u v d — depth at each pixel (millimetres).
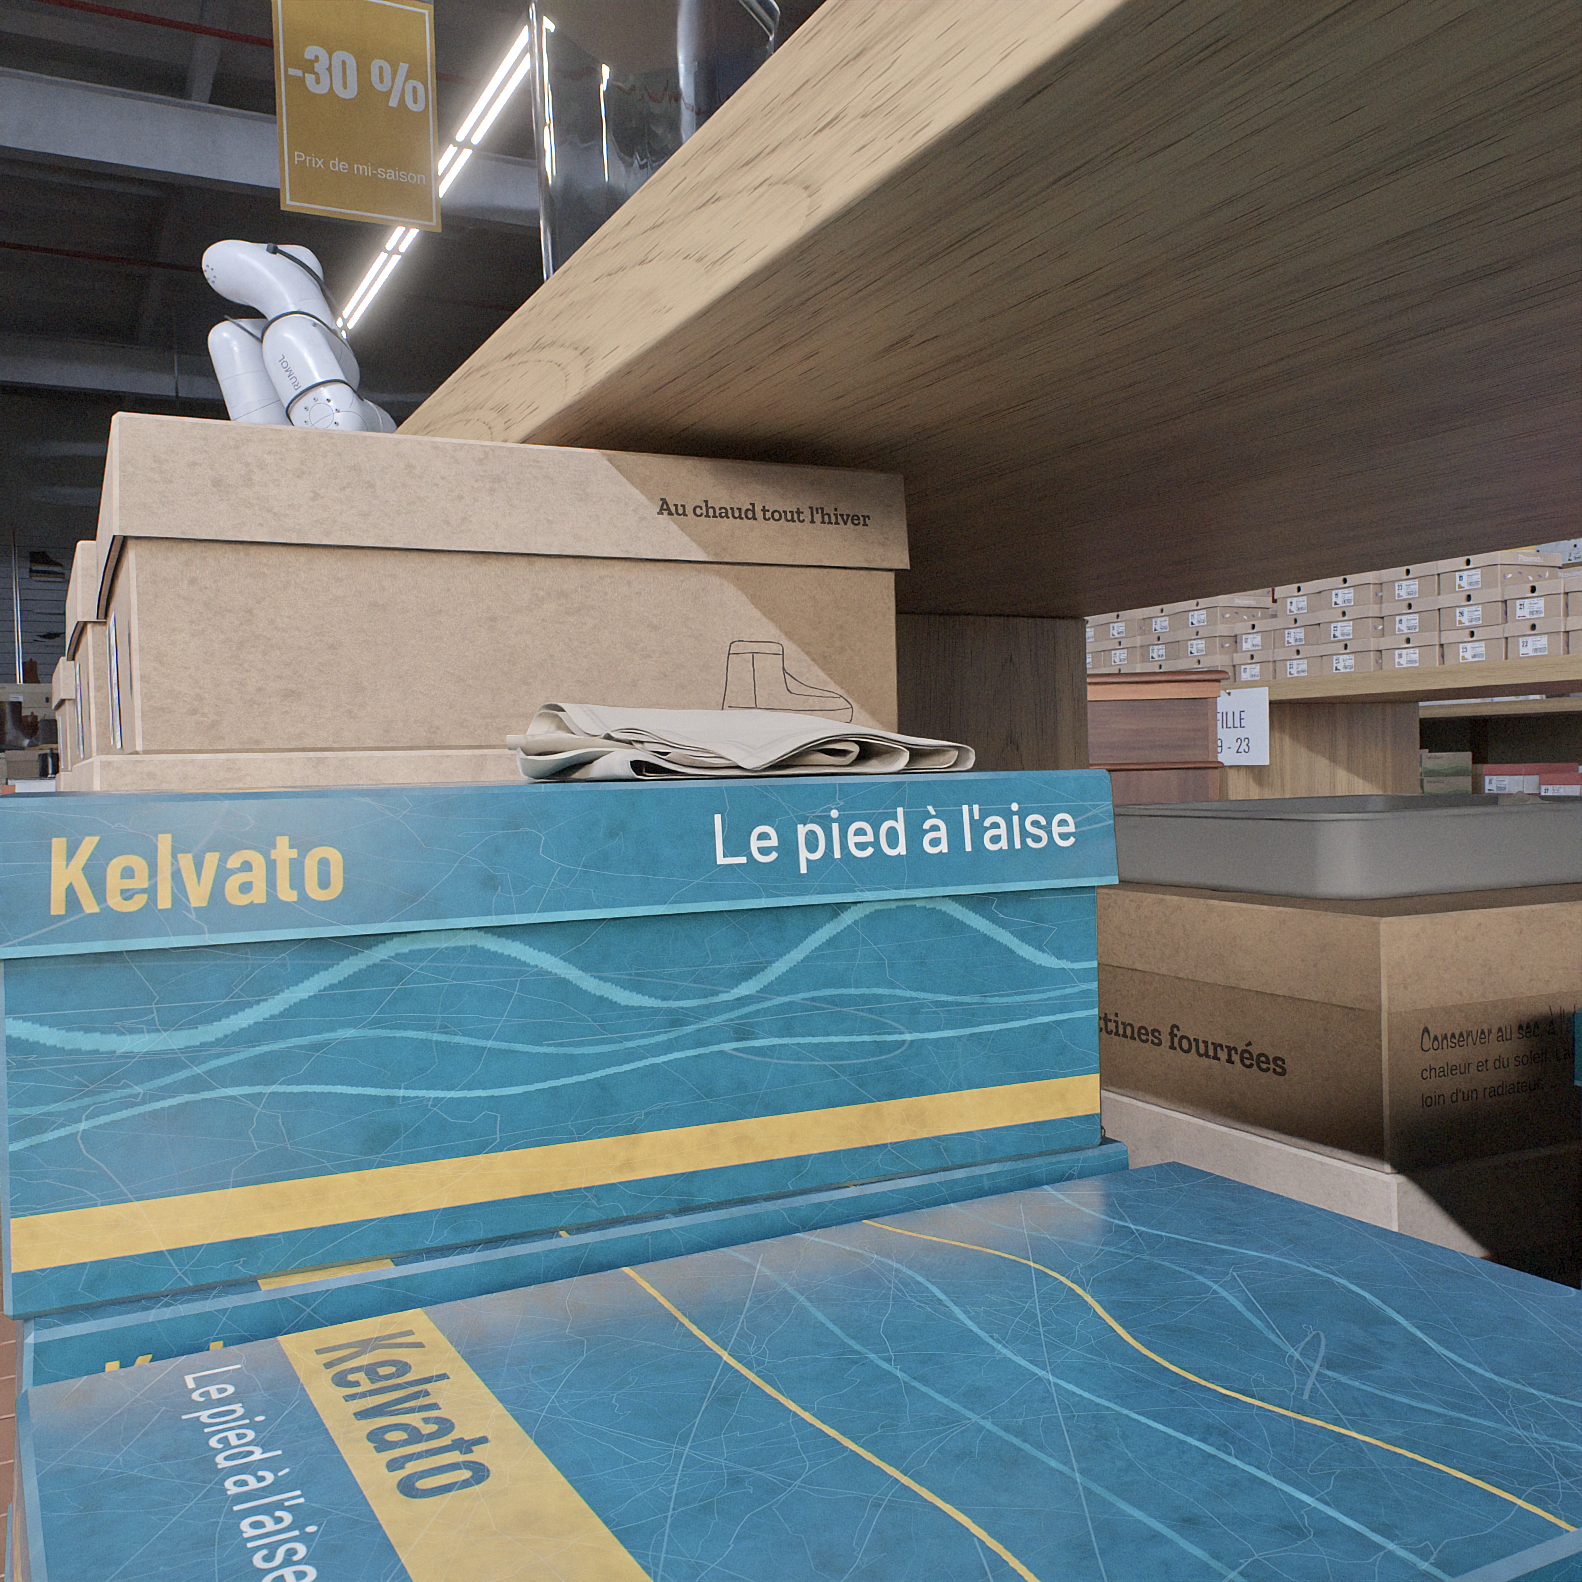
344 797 375
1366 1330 326
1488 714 6600
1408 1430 279
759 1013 426
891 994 444
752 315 483
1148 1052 924
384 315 12408
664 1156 415
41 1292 352
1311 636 4039
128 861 354
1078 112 339
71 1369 346
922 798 444
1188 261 442
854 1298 351
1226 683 4273
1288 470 771
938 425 647
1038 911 467
